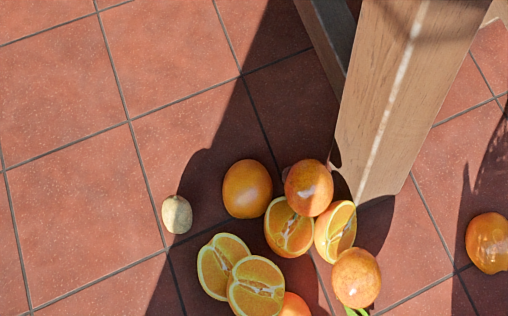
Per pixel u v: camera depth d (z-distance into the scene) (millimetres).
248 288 762
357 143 754
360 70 668
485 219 862
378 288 774
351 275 760
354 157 783
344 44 803
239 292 755
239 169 865
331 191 790
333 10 825
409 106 644
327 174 790
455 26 542
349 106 742
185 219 825
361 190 807
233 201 855
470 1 517
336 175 894
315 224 828
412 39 528
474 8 531
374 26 595
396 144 722
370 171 757
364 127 712
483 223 859
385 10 559
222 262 803
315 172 779
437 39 546
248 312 749
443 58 585
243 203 851
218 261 802
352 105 730
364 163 751
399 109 638
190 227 841
